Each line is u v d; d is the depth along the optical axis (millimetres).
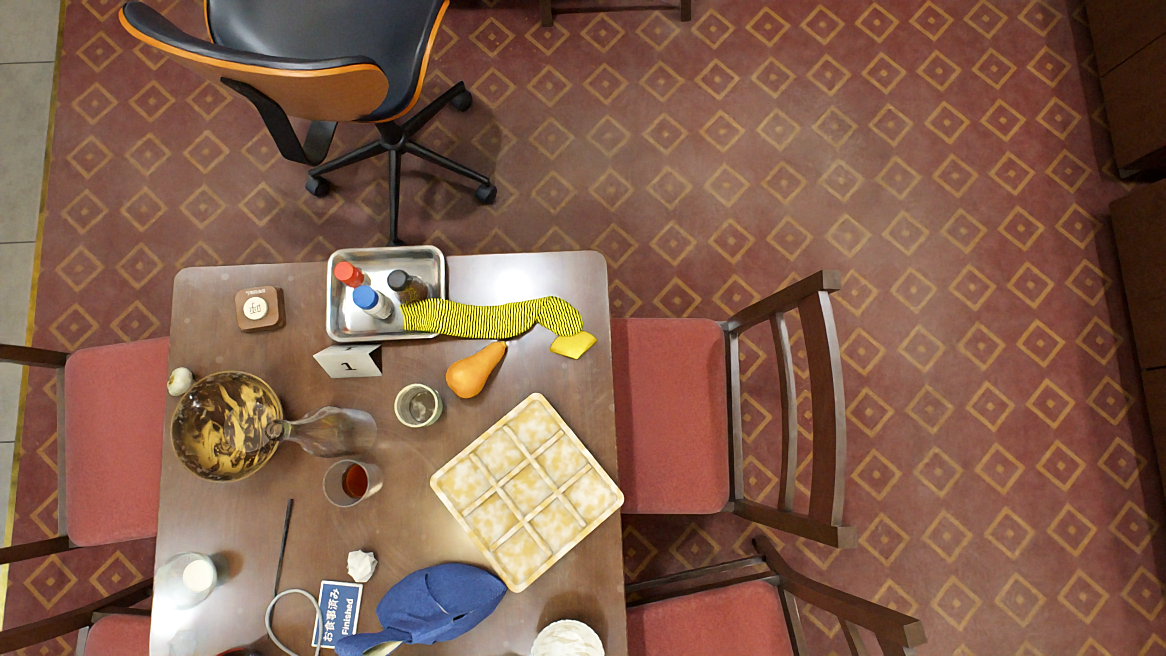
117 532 1335
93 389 1379
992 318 1881
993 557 1766
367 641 808
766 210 1932
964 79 2011
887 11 2050
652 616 1315
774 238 1917
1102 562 1766
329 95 1105
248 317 1100
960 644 1727
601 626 1050
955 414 1832
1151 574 1761
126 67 1995
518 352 1127
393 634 859
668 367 1396
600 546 1072
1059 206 1942
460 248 1904
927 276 1901
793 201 1938
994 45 2032
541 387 1116
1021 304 1889
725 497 1361
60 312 1861
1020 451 1816
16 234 1900
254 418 1088
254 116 1971
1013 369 1856
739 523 1776
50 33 2013
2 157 1941
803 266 1903
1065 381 1851
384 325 1132
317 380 1115
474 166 1949
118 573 1740
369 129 1966
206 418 1066
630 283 1890
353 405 1108
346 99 1134
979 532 1777
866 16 2046
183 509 1077
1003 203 1942
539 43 2021
